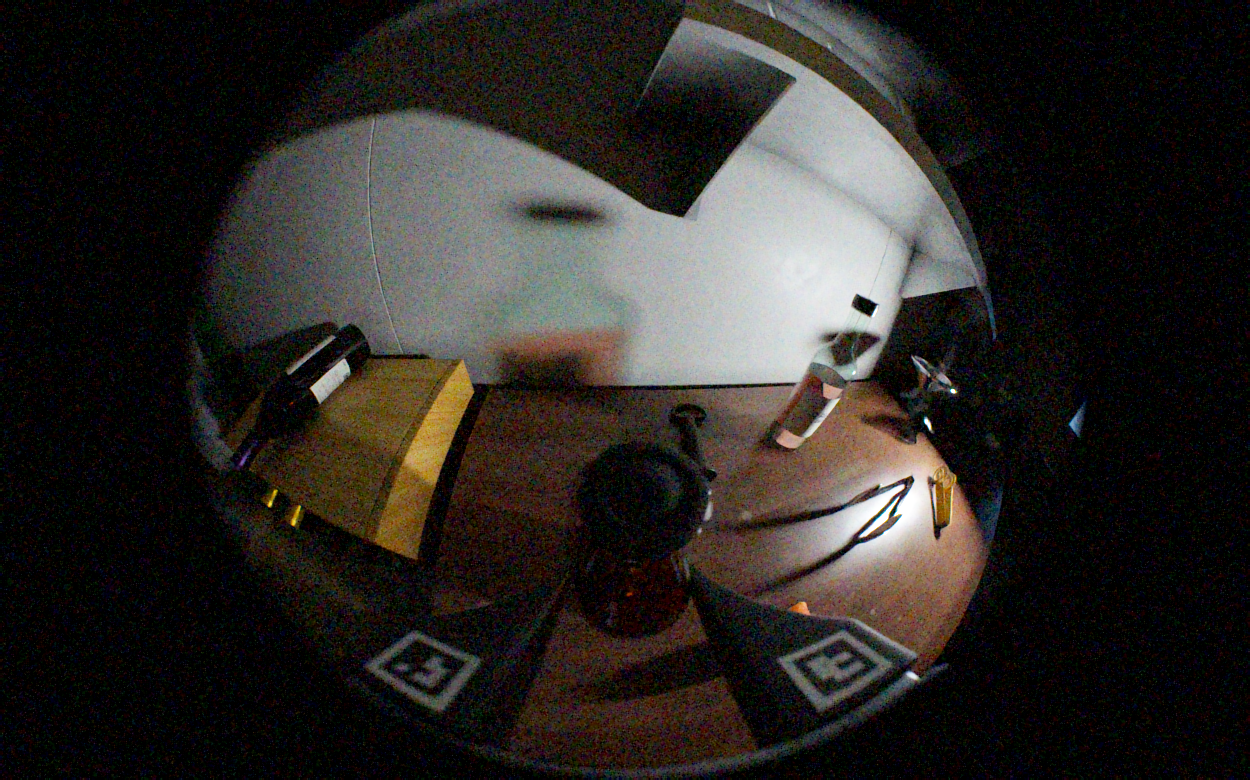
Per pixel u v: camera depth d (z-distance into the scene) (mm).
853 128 82
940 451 289
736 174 243
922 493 211
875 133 56
